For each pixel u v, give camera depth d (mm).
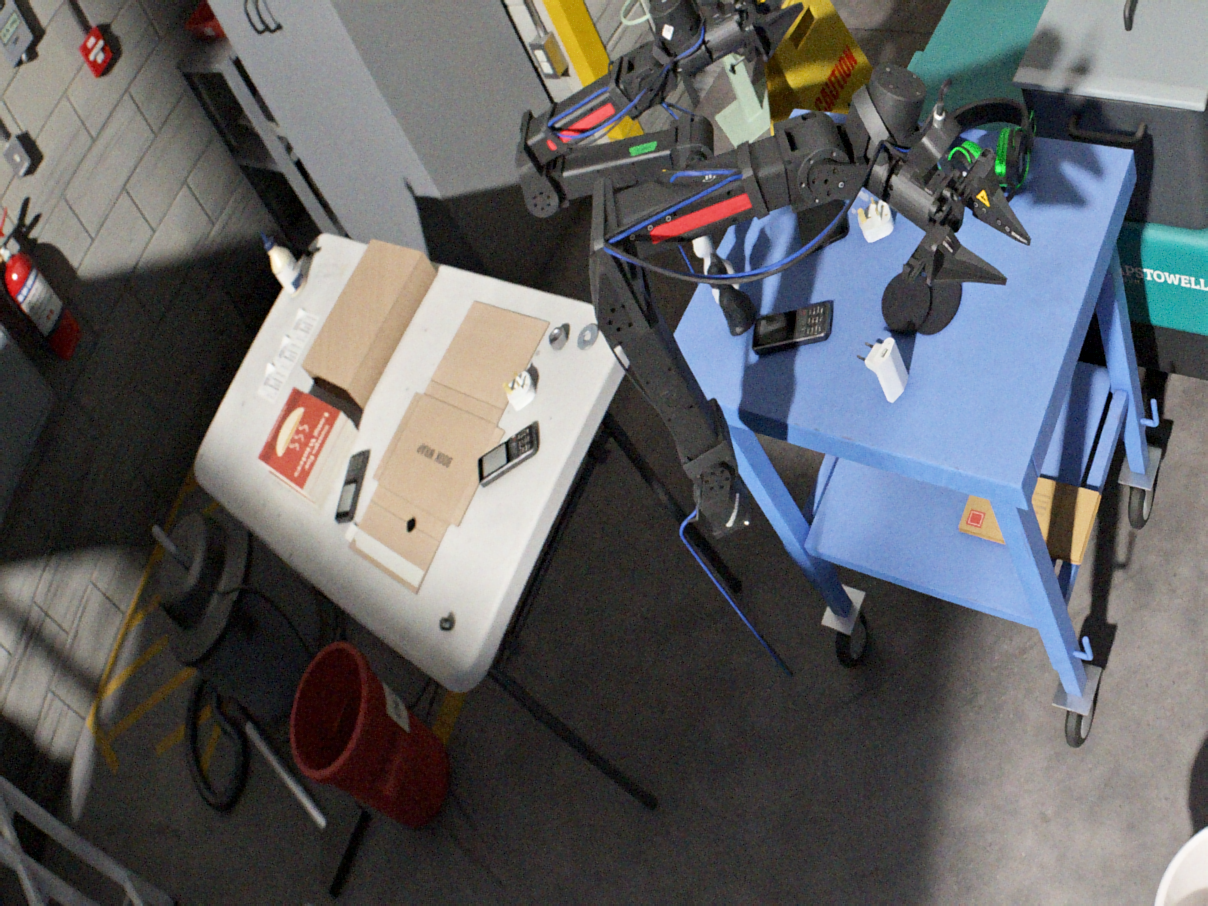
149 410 2594
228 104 2814
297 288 1893
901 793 1923
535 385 1601
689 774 1997
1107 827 1833
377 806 1854
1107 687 1976
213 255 2838
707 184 1000
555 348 1629
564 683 2147
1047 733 1946
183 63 2494
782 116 2404
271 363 1800
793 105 2449
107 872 1639
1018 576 1544
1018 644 2052
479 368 1644
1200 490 2165
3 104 1824
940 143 1036
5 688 1901
